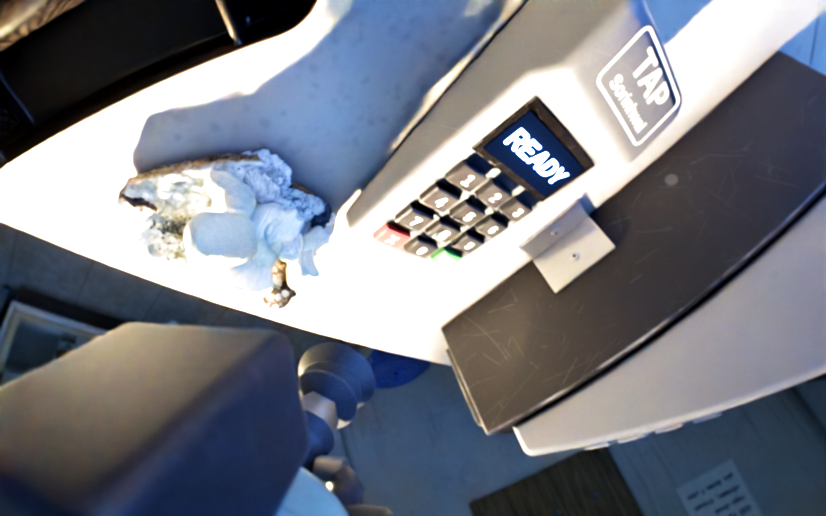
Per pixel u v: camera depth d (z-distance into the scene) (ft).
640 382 0.750
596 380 0.821
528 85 0.449
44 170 0.430
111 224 0.540
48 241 3.313
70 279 3.771
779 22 0.652
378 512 0.186
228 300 0.766
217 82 0.455
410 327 1.084
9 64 0.292
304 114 0.536
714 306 0.701
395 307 0.982
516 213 0.650
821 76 0.621
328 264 0.786
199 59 0.333
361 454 5.922
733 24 0.626
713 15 0.597
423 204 0.606
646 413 0.714
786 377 0.546
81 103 0.353
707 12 0.588
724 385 0.627
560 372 0.854
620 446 3.660
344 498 0.199
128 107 0.428
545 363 0.888
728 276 0.695
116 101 0.315
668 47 0.633
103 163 0.466
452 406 5.275
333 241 0.743
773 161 0.672
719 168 0.761
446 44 0.522
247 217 0.494
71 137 0.419
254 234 0.493
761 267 0.654
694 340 0.705
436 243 0.703
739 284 0.678
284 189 0.571
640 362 0.768
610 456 3.654
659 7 0.558
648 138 0.527
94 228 0.531
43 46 0.300
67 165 0.442
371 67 0.516
